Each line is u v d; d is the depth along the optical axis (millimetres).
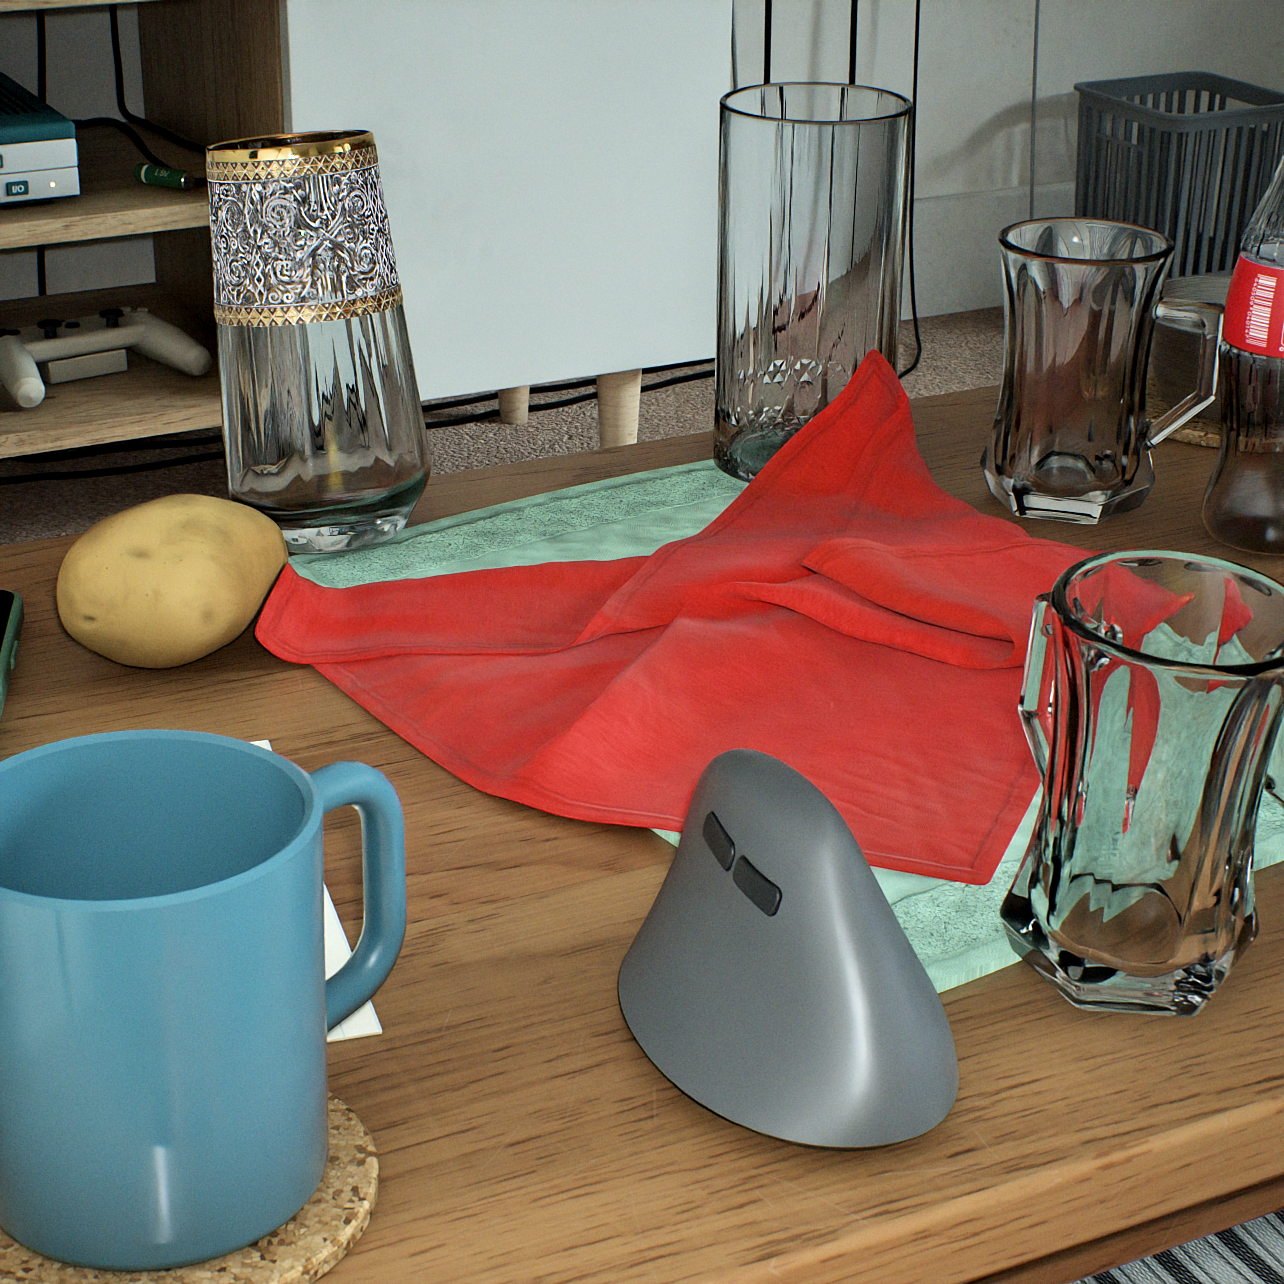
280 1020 534
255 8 1889
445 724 802
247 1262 548
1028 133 2690
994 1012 654
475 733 795
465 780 768
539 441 2319
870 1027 589
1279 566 937
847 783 761
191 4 2024
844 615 850
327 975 661
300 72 1858
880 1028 590
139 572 810
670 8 1977
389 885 600
